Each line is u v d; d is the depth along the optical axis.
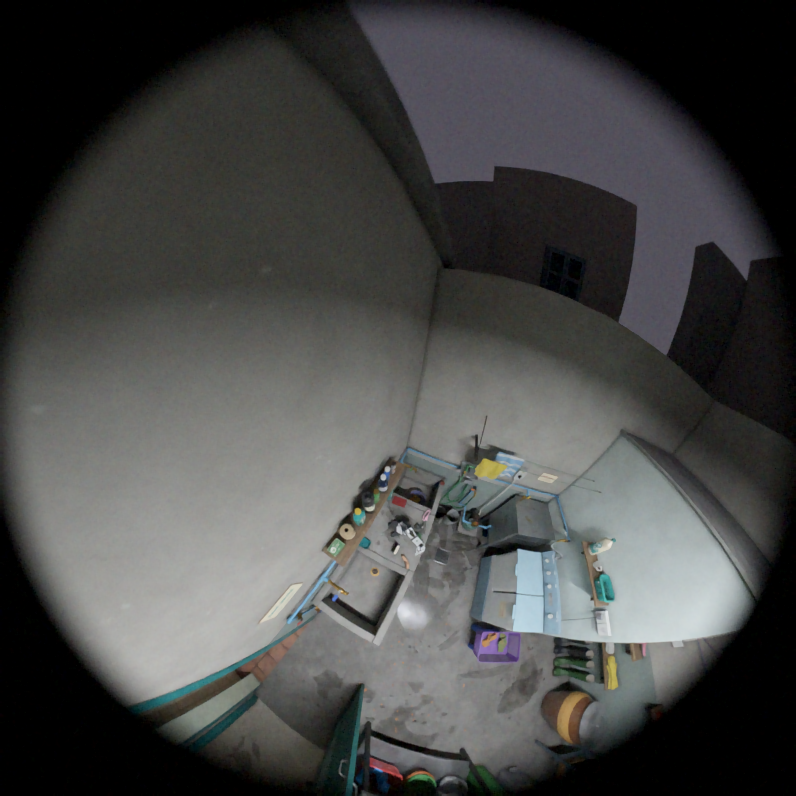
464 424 1.278
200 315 0.081
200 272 0.058
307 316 0.237
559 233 1.111
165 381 0.061
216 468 0.134
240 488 0.176
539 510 1.046
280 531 0.273
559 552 0.565
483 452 1.304
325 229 0.168
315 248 0.177
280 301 0.177
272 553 0.238
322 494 0.445
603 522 0.383
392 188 0.209
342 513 0.635
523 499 1.171
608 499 0.438
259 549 0.200
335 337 0.326
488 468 1.006
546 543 0.809
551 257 1.476
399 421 1.083
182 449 0.085
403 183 0.217
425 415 1.428
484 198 1.200
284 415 0.259
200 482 0.106
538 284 1.956
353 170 0.109
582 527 0.543
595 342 0.500
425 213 0.368
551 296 0.561
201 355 0.098
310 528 0.405
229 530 0.139
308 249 0.168
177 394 0.077
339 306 0.298
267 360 0.197
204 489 0.110
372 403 0.616
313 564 0.453
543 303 0.611
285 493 0.289
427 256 0.606
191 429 0.098
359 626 0.373
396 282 0.463
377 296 0.405
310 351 0.276
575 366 0.644
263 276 0.133
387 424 0.865
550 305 0.591
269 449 0.237
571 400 0.735
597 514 0.471
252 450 0.200
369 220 0.231
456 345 1.028
